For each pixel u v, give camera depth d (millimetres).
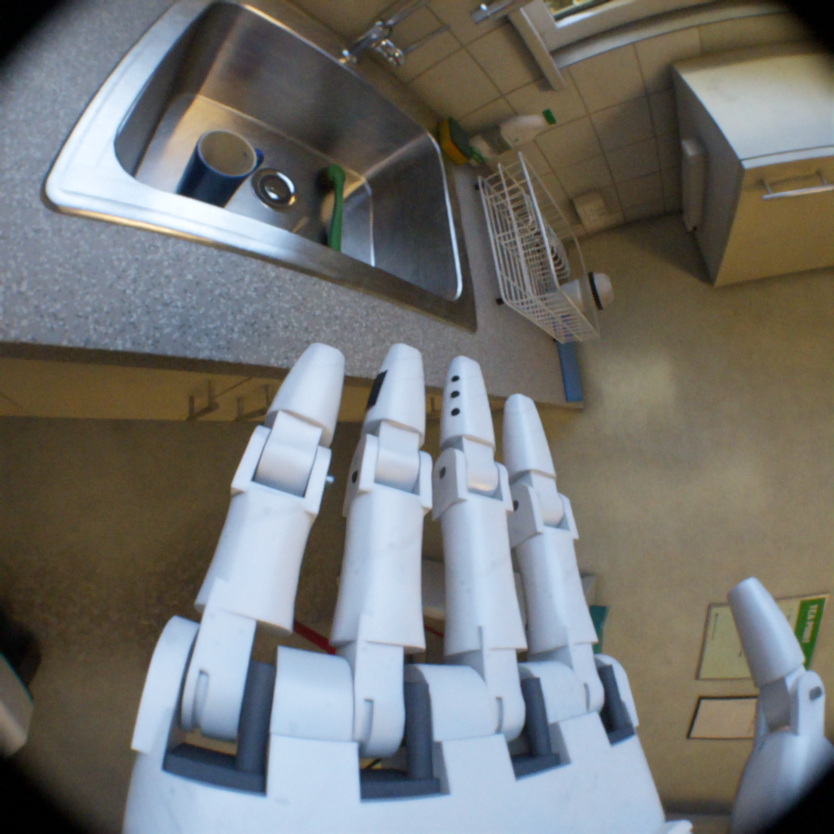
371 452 63
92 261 140
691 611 774
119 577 659
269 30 255
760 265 594
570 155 676
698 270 816
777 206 362
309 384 65
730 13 178
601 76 424
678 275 861
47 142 96
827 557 496
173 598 770
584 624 54
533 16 351
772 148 263
